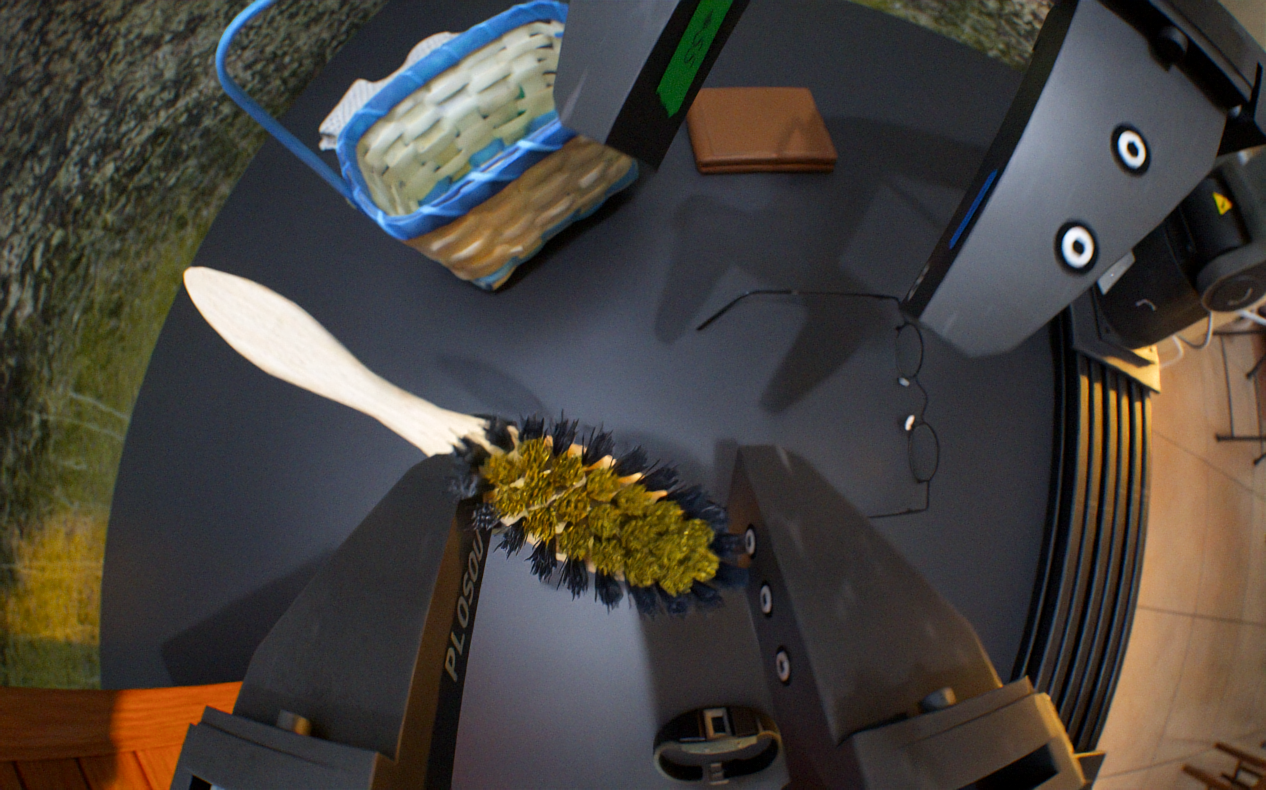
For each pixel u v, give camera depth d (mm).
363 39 428
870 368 292
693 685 249
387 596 72
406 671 60
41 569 179
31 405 175
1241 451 939
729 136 321
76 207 182
